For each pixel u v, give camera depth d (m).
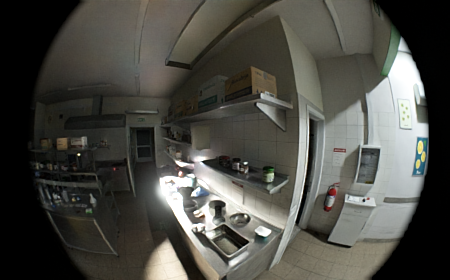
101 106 2.583
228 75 1.537
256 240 0.870
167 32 1.069
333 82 1.393
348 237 0.821
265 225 1.069
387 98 0.627
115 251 0.705
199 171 2.332
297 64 0.922
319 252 0.997
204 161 1.591
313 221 1.625
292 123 0.905
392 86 0.477
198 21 0.726
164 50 1.452
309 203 1.706
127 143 2.703
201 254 0.704
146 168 5.534
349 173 1.241
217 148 1.779
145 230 1.615
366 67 0.828
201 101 1.301
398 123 0.487
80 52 0.537
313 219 1.634
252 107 0.898
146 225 1.767
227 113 1.232
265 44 1.028
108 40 0.742
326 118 1.573
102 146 2.660
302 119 0.899
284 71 0.920
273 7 0.717
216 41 0.973
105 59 1.088
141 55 1.409
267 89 0.851
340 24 0.528
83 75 1.096
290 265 0.961
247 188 1.325
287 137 0.947
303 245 1.290
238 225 1.019
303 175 0.989
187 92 2.800
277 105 0.788
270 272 0.924
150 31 0.954
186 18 0.896
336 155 1.447
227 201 1.592
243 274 0.655
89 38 0.459
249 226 1.086
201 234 0.959
